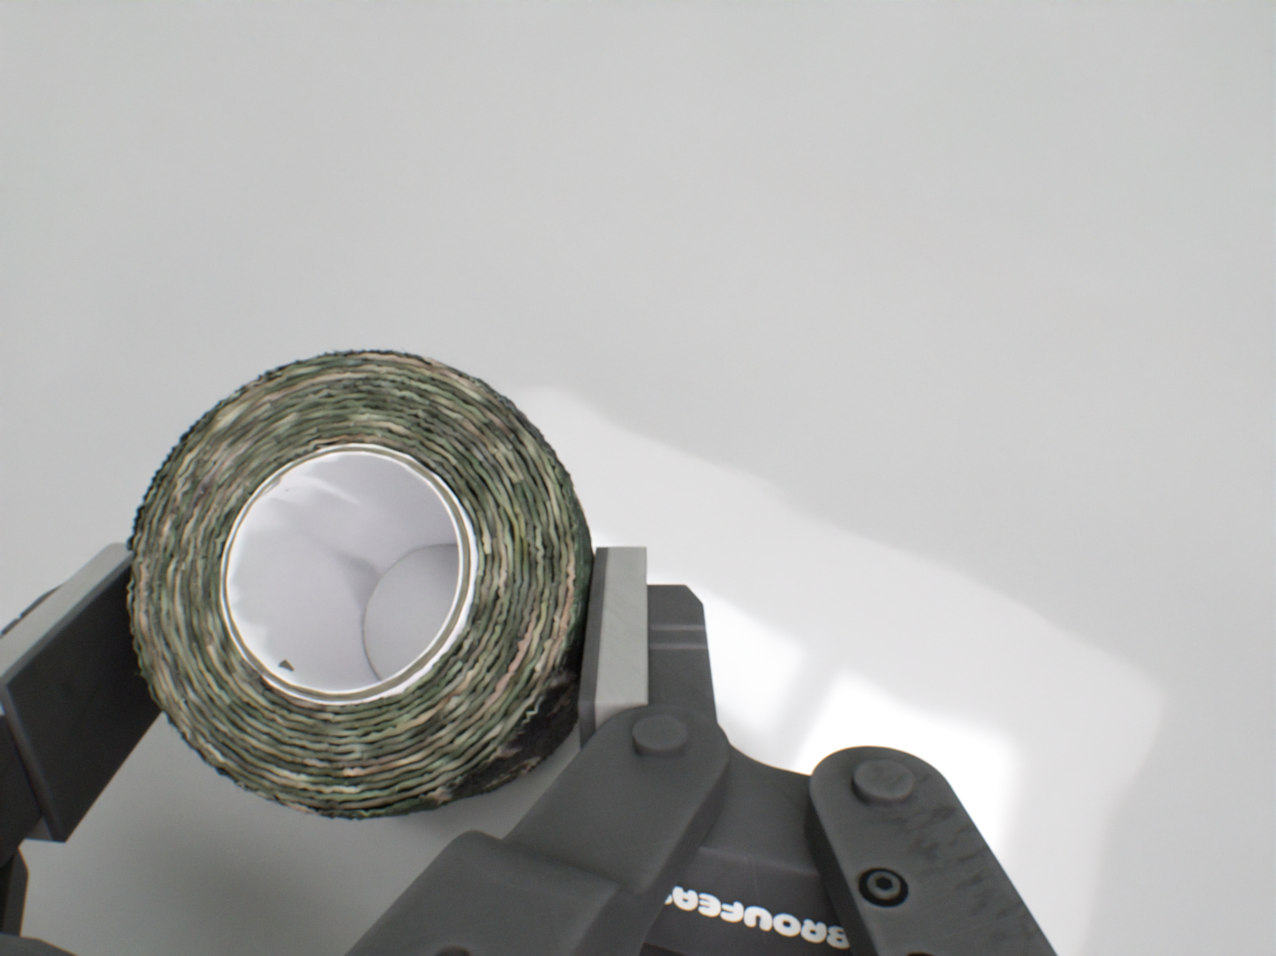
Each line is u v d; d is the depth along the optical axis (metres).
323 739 0.101
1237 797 0.143
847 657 0.151
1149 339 0.167
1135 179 0.177
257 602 0.112
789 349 0.167
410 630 0.154
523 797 0.146
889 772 0.072
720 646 0.152
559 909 0.055
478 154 0.181
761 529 0.158
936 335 0.168
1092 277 0.171
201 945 0.140
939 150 0.179
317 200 0.179
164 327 0.171
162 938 0.140
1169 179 0.177
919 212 0.175
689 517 0.159
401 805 0.098
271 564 0.116
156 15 0.195
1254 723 0.146
